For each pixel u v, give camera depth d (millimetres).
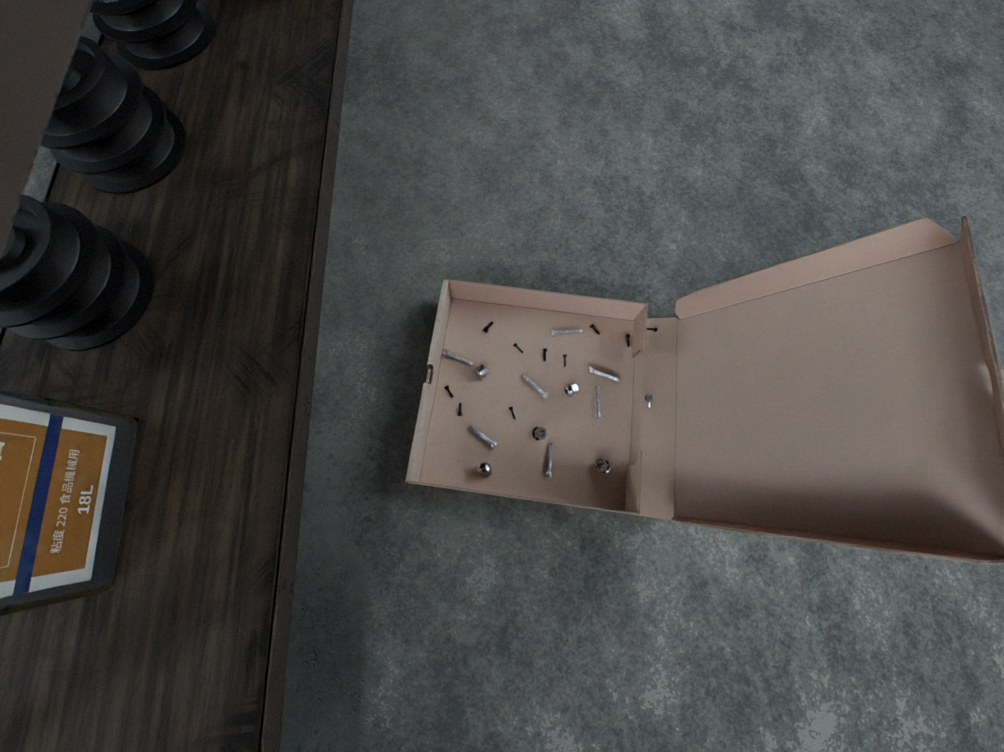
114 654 549
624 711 599
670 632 627
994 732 587
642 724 594
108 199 751
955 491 413
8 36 253
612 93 920
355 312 776
